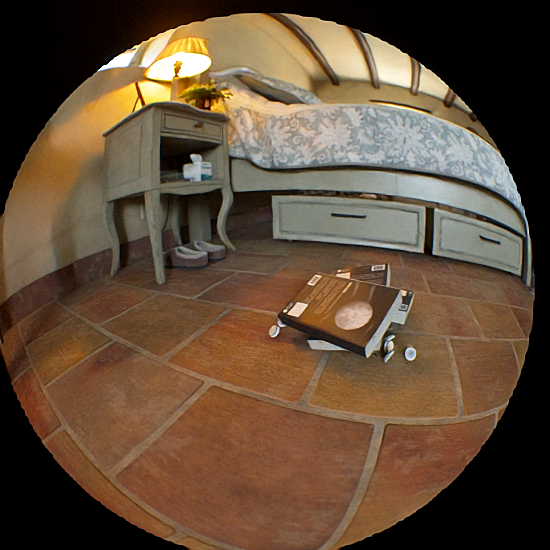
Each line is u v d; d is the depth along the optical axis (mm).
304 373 401
